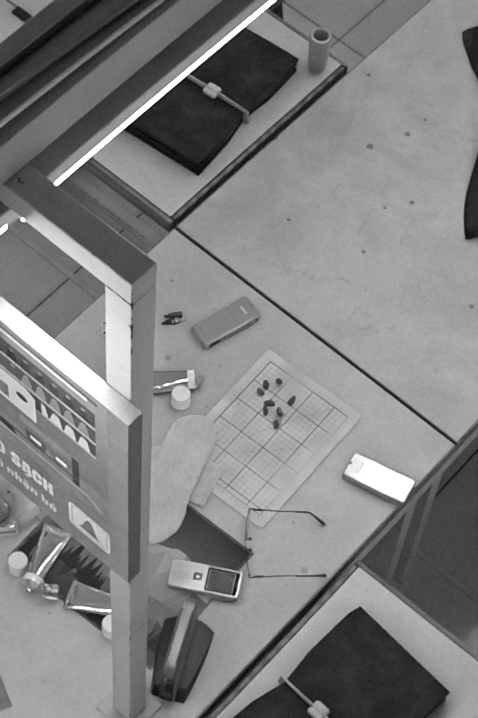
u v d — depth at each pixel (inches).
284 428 137.61
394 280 144.53
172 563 131.15
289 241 145.77
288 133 150.88
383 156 150.27
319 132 151.10
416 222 147.30
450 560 165.61
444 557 165.72
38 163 83.48
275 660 128.83
